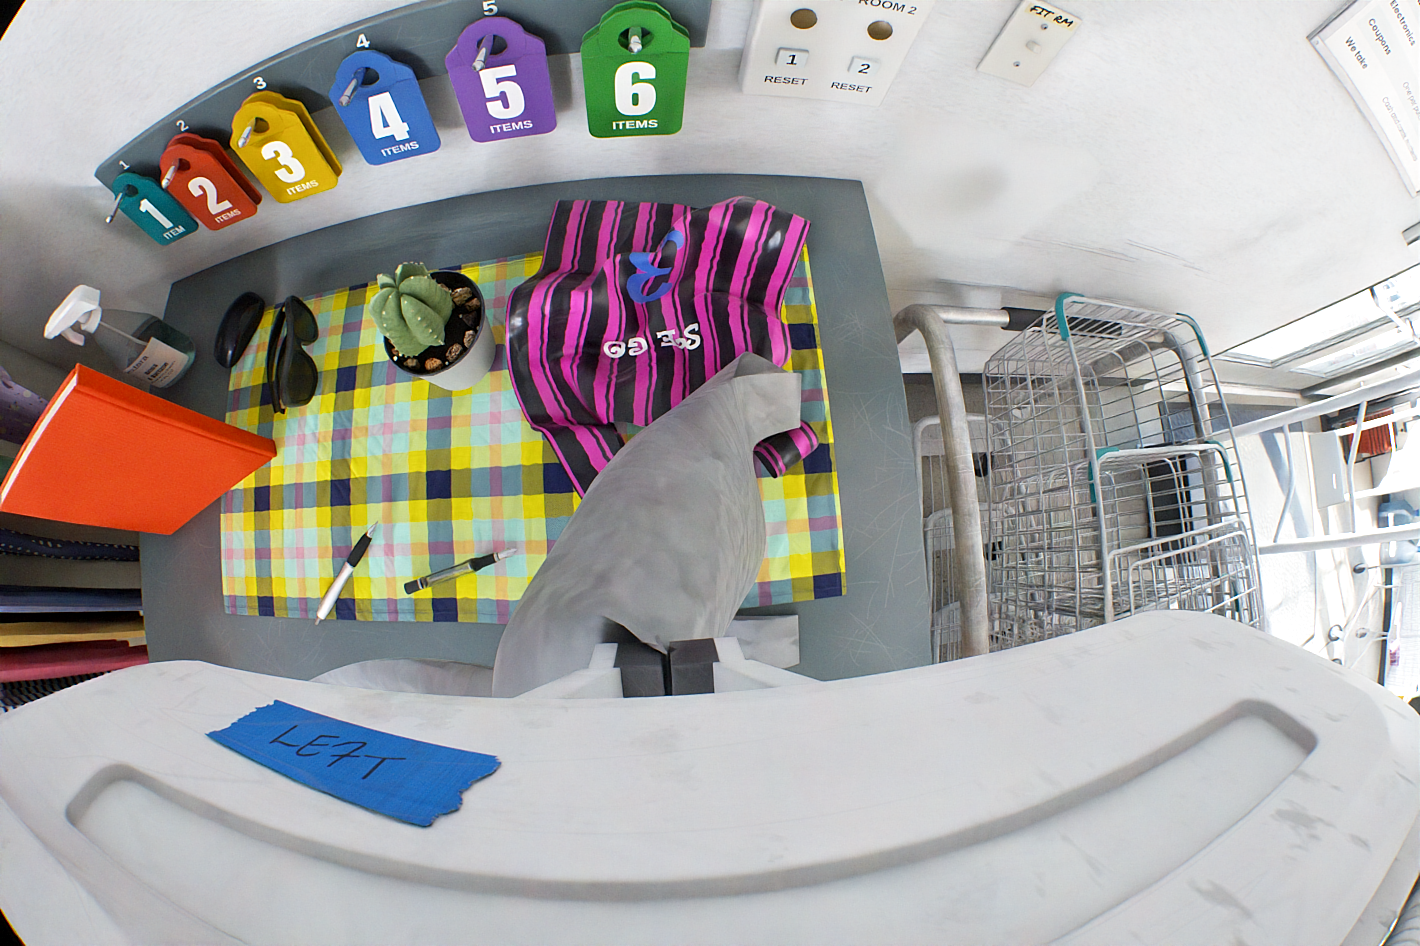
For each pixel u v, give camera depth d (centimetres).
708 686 10.5
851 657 53.5
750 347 50.7
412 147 40.4
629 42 31.0
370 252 52.8
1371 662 196.1
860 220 60.9
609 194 57.3
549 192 56.5
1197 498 144.2
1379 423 139.0
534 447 52.4
